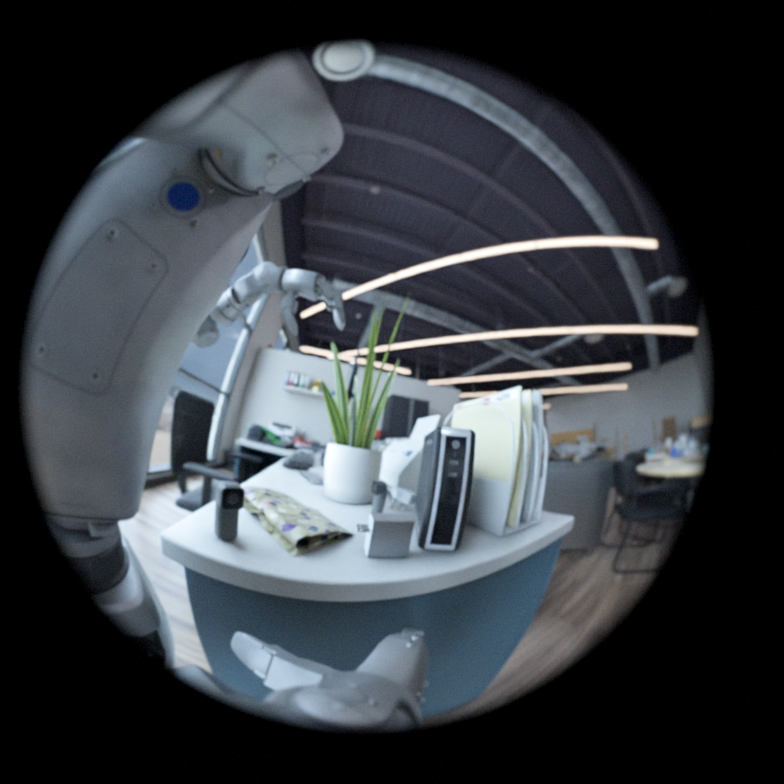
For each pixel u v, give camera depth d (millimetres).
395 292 4027
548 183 1418
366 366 595
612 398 4675
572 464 965
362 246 4232
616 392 4487
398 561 190
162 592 252
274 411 3257
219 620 92
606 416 4879
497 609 167
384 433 3349
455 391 4236
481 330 4474
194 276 71
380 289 3957
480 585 179
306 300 6570
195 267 70
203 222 63
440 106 891
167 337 67
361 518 336
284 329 4969
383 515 231
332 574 150
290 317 345
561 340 3893
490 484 309
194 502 595
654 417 2400
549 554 219
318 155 61
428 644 132
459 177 2116
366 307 6756
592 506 724
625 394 3996
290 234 3126
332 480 432
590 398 5918
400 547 203
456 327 4463
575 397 6833
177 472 618
